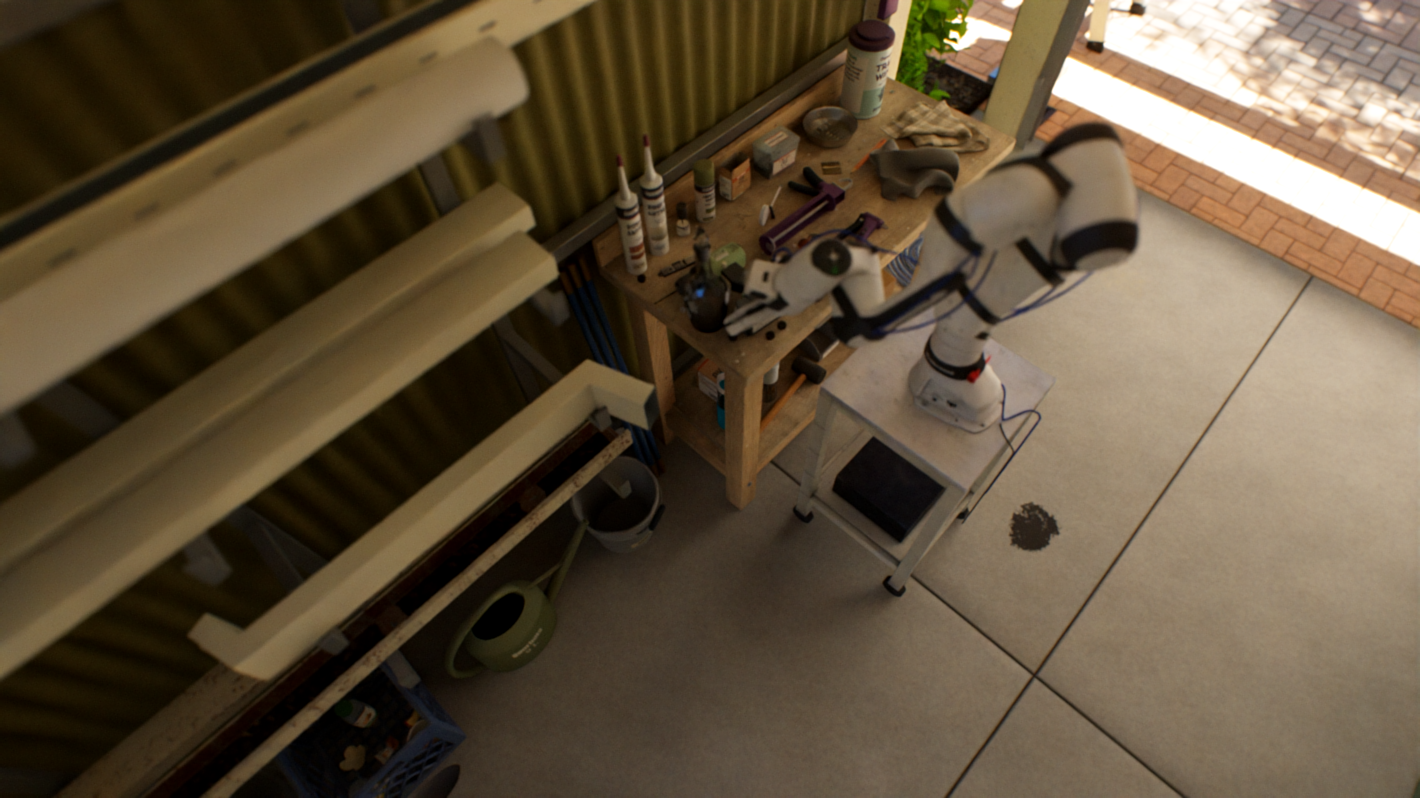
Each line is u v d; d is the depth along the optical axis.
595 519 2.289
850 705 1.987
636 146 1.627
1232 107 3.299
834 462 2.144
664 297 1.600
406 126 0.846
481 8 0.944
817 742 1.940
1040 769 1.882
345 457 1.559
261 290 1.173
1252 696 1.954
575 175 1.554
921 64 2.856
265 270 1.147
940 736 1.936
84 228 0.760
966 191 1.024
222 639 1.140
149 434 1.031
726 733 1.961
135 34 0.845
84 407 0.996
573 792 1.897
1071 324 2.656
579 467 1.778
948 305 1.260
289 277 1.198
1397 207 2.923
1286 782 1.840
